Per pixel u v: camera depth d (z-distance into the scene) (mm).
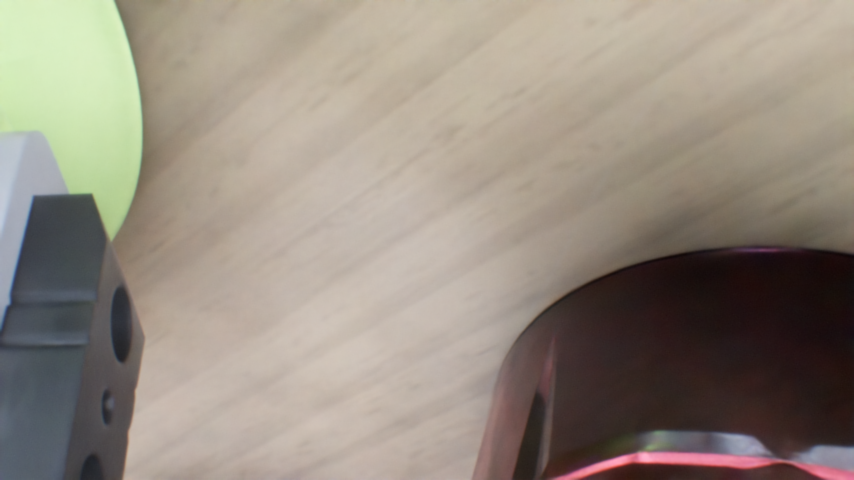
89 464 101
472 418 190
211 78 158
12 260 103
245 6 149
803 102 138
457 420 192
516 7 139
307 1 146
